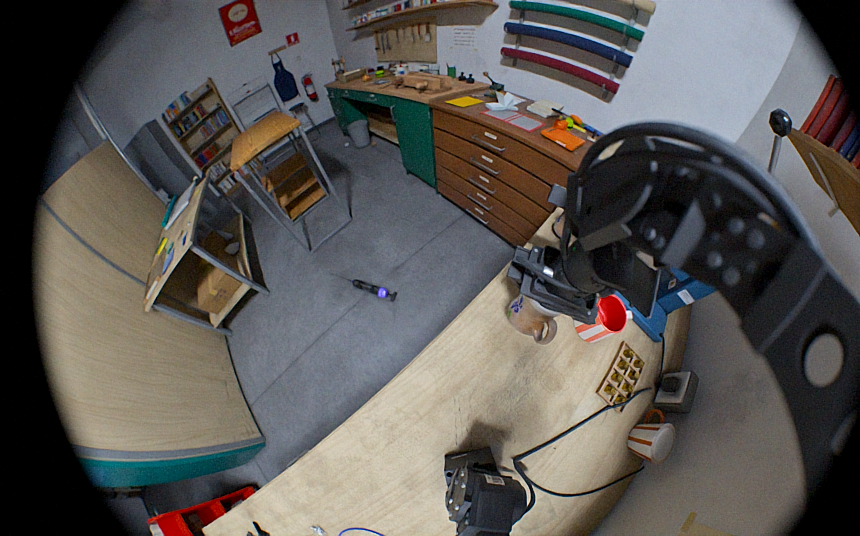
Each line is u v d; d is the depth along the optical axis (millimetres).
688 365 312
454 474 197
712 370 221
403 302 1317
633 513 126
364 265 1440
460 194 1482
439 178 1529
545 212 1018
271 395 913
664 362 341
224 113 1181
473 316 411
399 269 1432
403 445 283
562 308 224
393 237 1565
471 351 377
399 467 259
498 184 1134
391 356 1146
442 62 1326
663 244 59
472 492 138
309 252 1445
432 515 207
